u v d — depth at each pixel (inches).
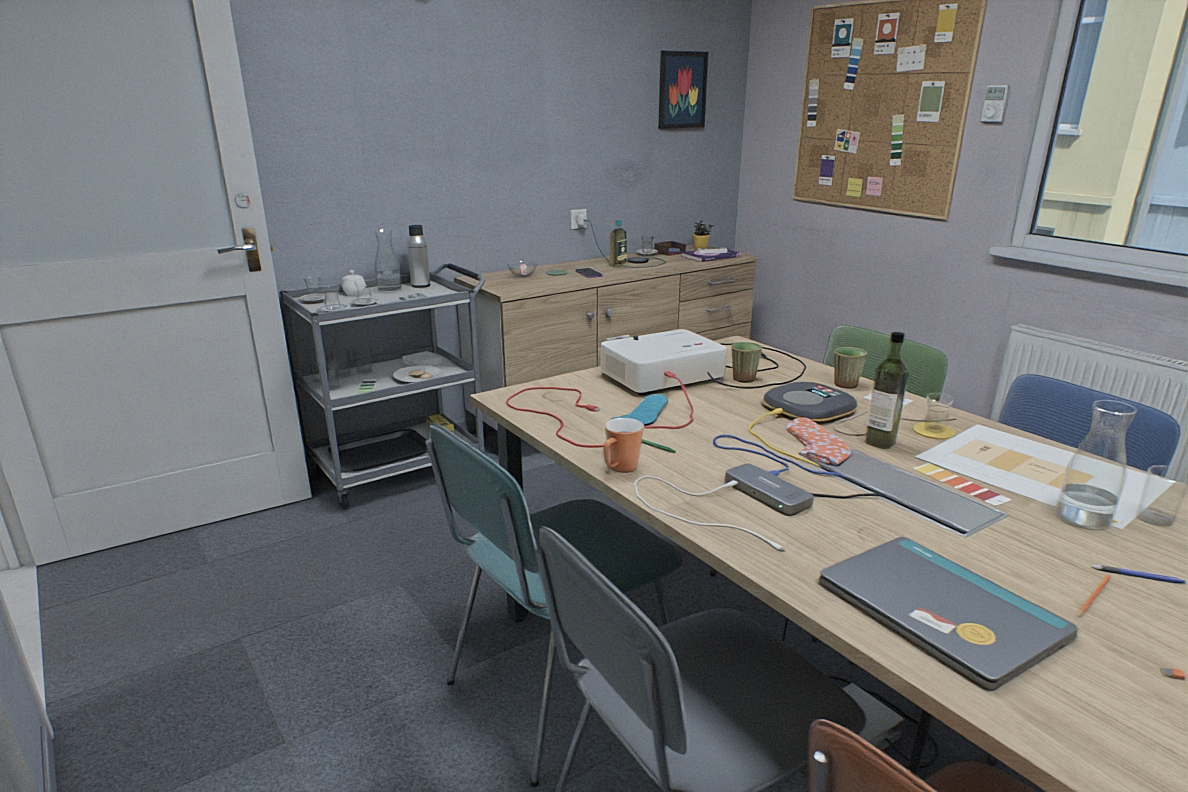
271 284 110.61
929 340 136.56
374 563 108.02
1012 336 120.58
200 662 89.42
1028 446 72.62
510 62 128.71
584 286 130.77
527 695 84.39
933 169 128.33
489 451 141.16
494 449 141.93
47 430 102.70
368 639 93.09
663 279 139.92
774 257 161.43
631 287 136.52
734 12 149.80
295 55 111.04
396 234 127.72
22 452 101.58
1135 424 74.70
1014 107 116.26
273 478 120.40
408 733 79.48
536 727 80.15
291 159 115.26
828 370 92.45
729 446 73.06
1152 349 108.60
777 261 161.01
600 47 136.75
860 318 147.38
